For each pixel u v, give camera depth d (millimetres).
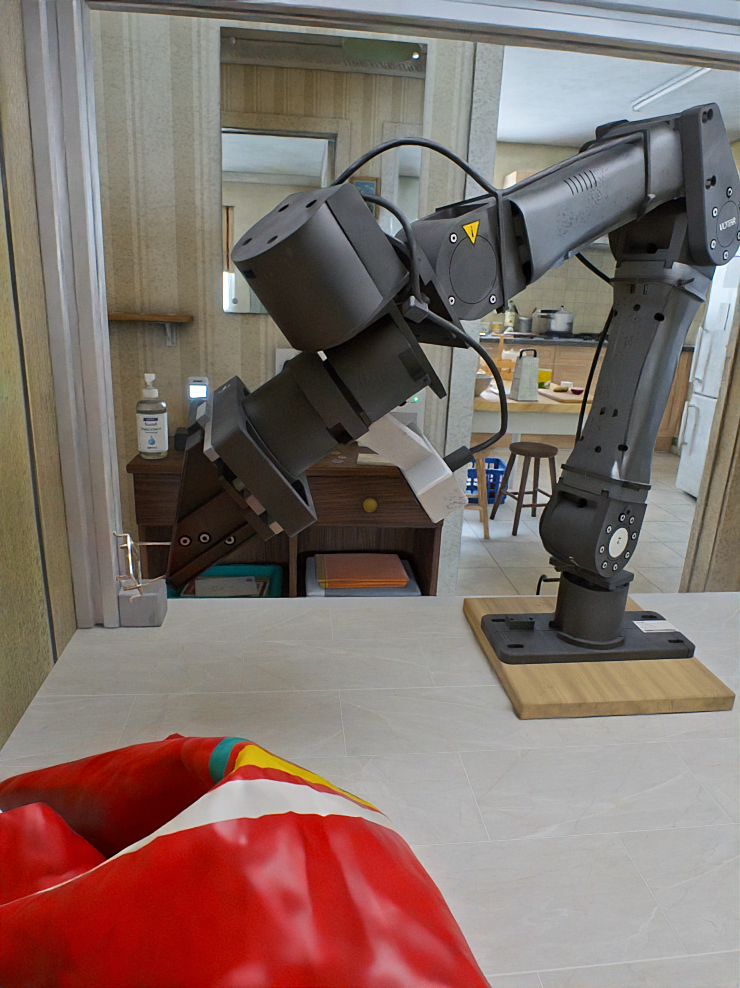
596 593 565
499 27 511
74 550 599
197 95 1539
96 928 209
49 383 545
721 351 3888
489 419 2987
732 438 1966
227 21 1499
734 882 374
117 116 1535
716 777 461
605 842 401
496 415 2984
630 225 523
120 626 632
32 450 511
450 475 374
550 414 3009
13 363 473
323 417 359
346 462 1561
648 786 450
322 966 217
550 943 335
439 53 1565
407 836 400
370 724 505
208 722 498
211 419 372
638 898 362
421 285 366
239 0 484
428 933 245
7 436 465
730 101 3847
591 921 348
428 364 371
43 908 217
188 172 1588
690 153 455
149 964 204
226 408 369
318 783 290
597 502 532
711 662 614
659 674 559
